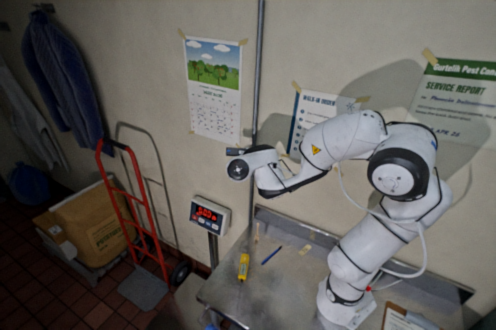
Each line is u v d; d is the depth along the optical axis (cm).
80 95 133.2
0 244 214.7
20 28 151.4
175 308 163.9
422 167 42.9
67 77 134.3
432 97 66.5
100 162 139.3
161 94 118.3
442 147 71.2
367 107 75.8
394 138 49.1
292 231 117.1
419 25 60.7
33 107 192.3
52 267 197.7
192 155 129.5
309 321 85.7
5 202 258.7
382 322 86.0
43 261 202.0
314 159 60.4
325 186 97.8
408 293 95.1
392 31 63.9
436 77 64.0
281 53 80.7
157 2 94.3
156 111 126.4
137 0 98.4
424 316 87.8
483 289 86.3
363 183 89.0
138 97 128.0
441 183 49.8
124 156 165.9
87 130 148.4
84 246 167.2
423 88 66.5
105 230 175.0
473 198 73.7
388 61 67.4
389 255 61.0
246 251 109.2
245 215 132.4
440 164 73.6
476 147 67.2
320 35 72.5
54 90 145.7
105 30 115.7
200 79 102.2
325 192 99.2
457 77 61.9
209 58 95.0
